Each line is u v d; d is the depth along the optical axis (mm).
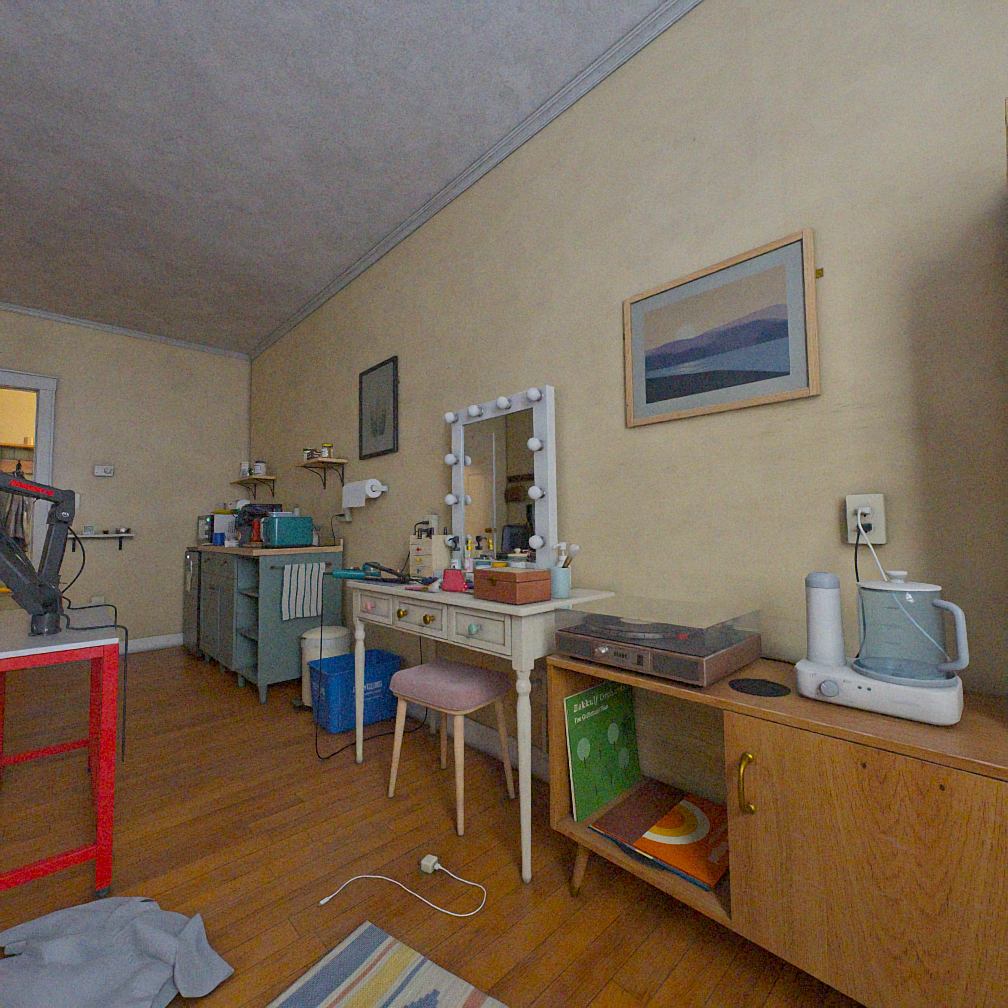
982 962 713
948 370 1079
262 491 4344
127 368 4023
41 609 1395
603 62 1745
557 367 1899
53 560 1794
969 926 724
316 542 3141
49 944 1068
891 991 786
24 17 1579
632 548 1637
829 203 1254
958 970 731
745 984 1034
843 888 836
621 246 1704
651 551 1586
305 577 2880
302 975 1056
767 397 1327
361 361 3070
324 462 3108
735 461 1403
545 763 1859
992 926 707
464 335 2325
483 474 2073
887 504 1150
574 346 1842
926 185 1116
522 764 1351
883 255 1170
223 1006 1004
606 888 1313
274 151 2154
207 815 1678
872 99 1195
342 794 1797
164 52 1701
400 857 1449
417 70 1782
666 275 1577
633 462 1644
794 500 1291
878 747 805
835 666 988
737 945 1130
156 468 4122
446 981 1037
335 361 3342
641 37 1653
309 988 1027
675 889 1054
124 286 3318
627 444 1663
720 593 1422
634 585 1627
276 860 1444
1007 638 1002
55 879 1379
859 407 1195
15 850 1508
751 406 1366
